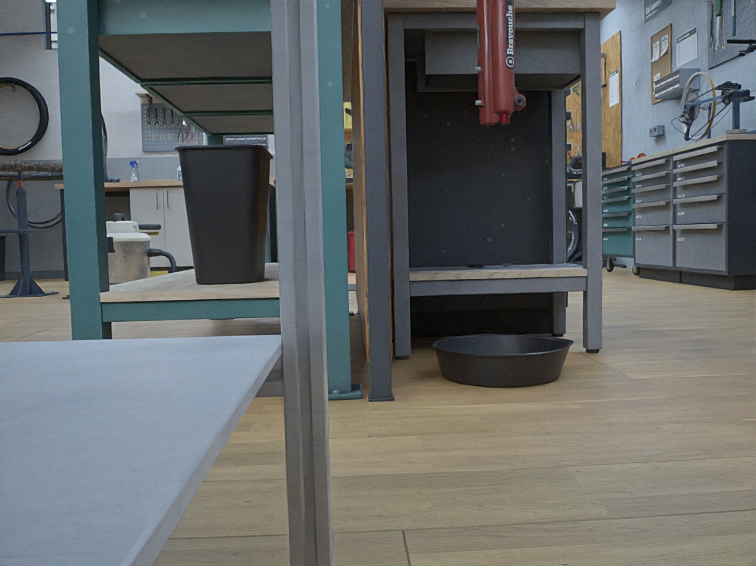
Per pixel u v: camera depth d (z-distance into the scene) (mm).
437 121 2102
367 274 1337
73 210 1315
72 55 1294
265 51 1555
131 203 6167
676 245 4074
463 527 742
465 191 2122
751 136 3473
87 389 394
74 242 1320
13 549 186
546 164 2130
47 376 436
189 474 249
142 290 1370
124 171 6673
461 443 1046
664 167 4196
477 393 1376
